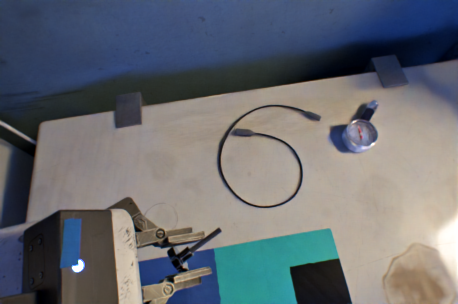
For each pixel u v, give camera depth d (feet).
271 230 1.525
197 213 1.574
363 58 2.297
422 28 2.084
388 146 1.697
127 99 1.870
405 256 1.451
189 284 0.860
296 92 1.872
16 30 1.588
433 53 2.381
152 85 2.202
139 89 2.221
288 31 1.910
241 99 1.863
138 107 1.842
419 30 2.099
